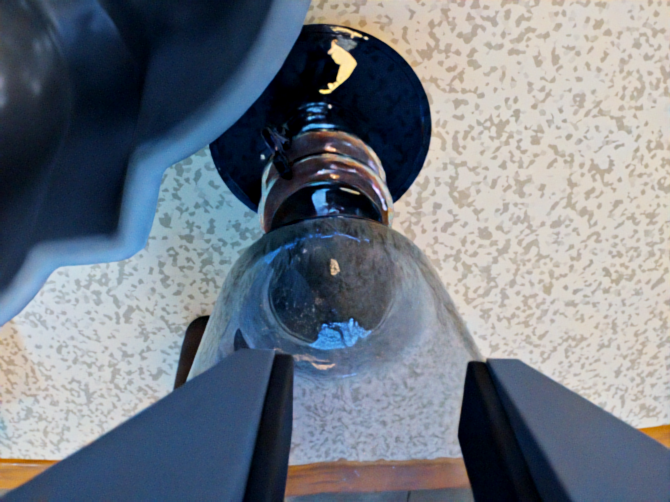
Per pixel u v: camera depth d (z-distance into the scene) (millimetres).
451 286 259
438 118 221
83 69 184
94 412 288
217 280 252
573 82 216
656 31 206
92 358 271
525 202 240
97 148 159
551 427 51
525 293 263
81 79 183
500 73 213
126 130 165
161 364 274
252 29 116
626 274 261
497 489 51
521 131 225
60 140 177
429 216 242
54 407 286
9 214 167
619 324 276
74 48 186
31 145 190
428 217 242
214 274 251
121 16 185
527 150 229
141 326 263
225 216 238
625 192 240
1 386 278
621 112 222
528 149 229
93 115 173
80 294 253
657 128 226
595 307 269
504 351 280
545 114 222
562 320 272
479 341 276
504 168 233
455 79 214
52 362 271
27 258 133
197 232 240
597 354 284
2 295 137
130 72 185
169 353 271
